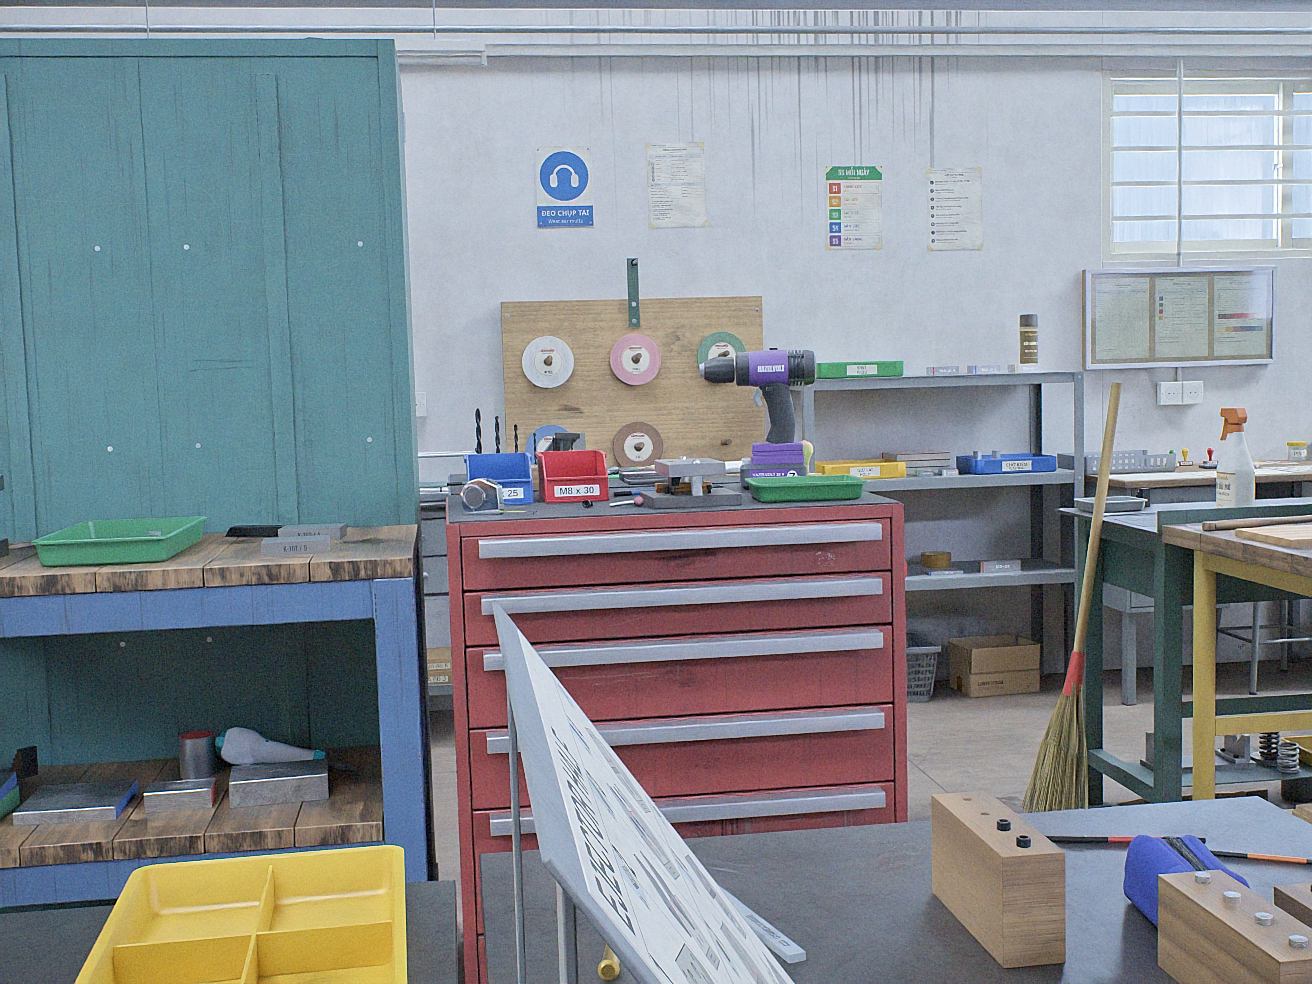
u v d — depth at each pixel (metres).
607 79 5.182
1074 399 5.110
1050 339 5.494
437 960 1.065
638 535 2.182
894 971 0.975
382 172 2.589
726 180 5.272
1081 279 5.491
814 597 2.228
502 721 2.211
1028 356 5.353
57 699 2.588
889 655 2.287
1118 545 3.813
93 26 4.876
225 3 5.045
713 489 2.378
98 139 2.518
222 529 2.604
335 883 1.187
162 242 2.547
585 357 5.193
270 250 2.568
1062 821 1.275
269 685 2.639
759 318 5.268
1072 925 1.044
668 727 2.213
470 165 5.142
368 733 2.671
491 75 5.125
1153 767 3.695
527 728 0.553
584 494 2.427
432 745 4.808
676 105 5.224
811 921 1.066
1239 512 3.424
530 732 0.553
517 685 0.627
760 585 2.214
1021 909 0.973
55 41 2.491
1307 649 5.752
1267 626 5.467
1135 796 4.042
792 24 5.257
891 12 5.303
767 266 5.320
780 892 1.125
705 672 2.248
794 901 1.106
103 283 2.539
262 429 2.598
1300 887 1.044
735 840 1.250
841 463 5.269
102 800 2.280
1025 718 4.935
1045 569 5.237
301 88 2.557
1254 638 5.174
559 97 5.164
